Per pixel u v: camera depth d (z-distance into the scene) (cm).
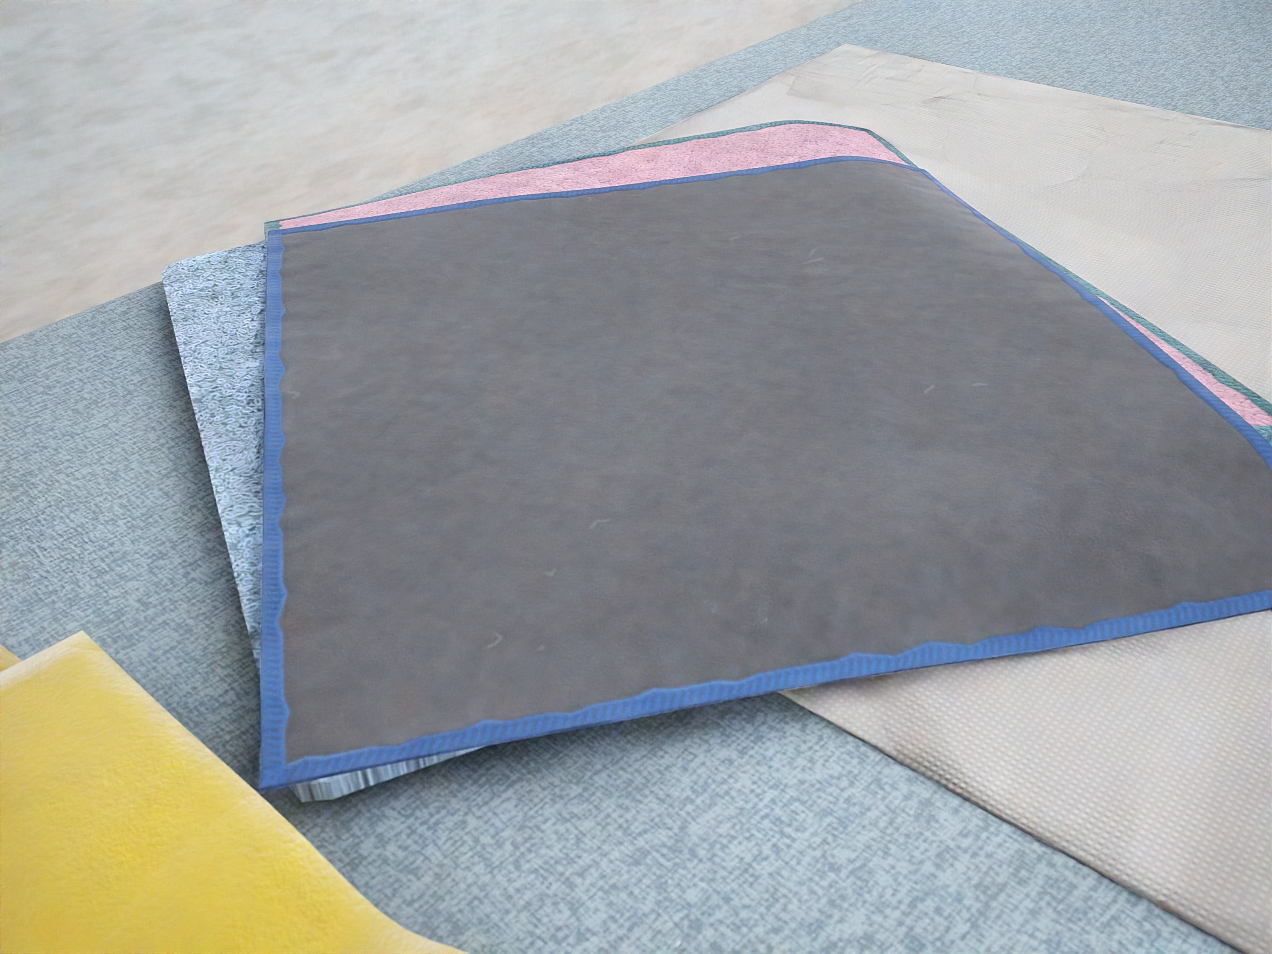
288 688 20.0
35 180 37.1
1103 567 22.1
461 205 34.2
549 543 22.4
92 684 20.2
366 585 21.8
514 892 17.9
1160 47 46.1
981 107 41.8
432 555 22.3
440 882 18.1
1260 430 24.6
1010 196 36.1
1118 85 43.1
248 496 24.5
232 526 23.8
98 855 17.3
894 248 31.3
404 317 29.3
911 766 19.4
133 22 37.4
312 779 18.7
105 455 27.2
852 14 50.8
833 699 20.6
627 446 24.7
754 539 22.2
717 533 22.4
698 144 37.5
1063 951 16.9
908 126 40.7
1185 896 17.4
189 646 22.3
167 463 26.9
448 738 19.1
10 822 17.9
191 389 27.7
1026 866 18.0
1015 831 18.5
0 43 35.0
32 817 17.9
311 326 29.1
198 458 27.0
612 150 37.6
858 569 21.6
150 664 21.9
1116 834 18.3
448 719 19.4
